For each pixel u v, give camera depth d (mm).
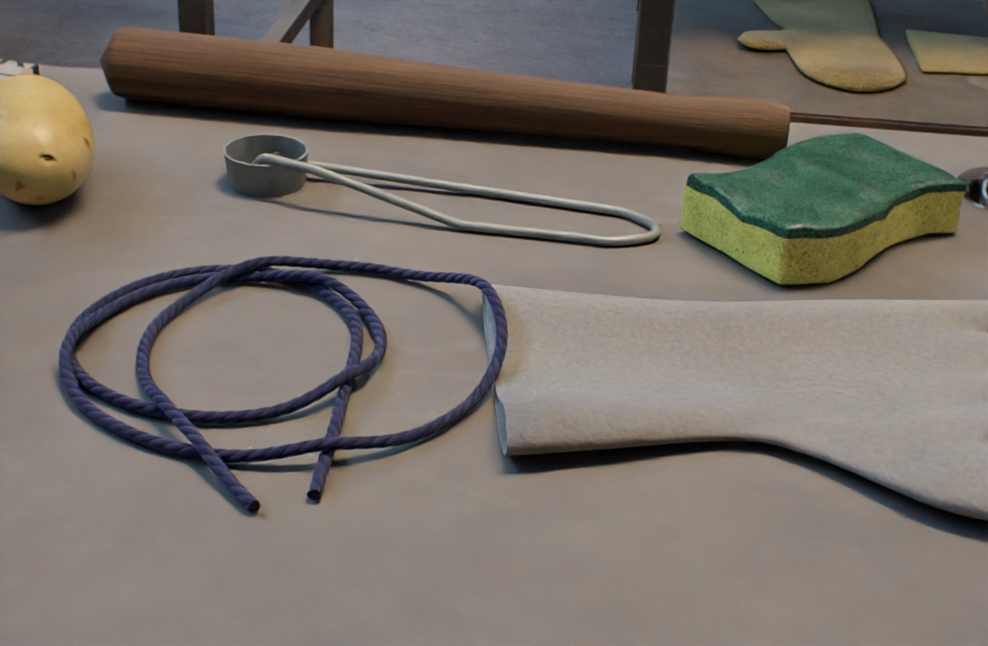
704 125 723
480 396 523
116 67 744
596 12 2677
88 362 540
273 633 417
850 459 492
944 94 1902
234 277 594
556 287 607
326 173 652
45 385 525
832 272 617
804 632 427
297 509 468
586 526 467
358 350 546
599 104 727
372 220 655
